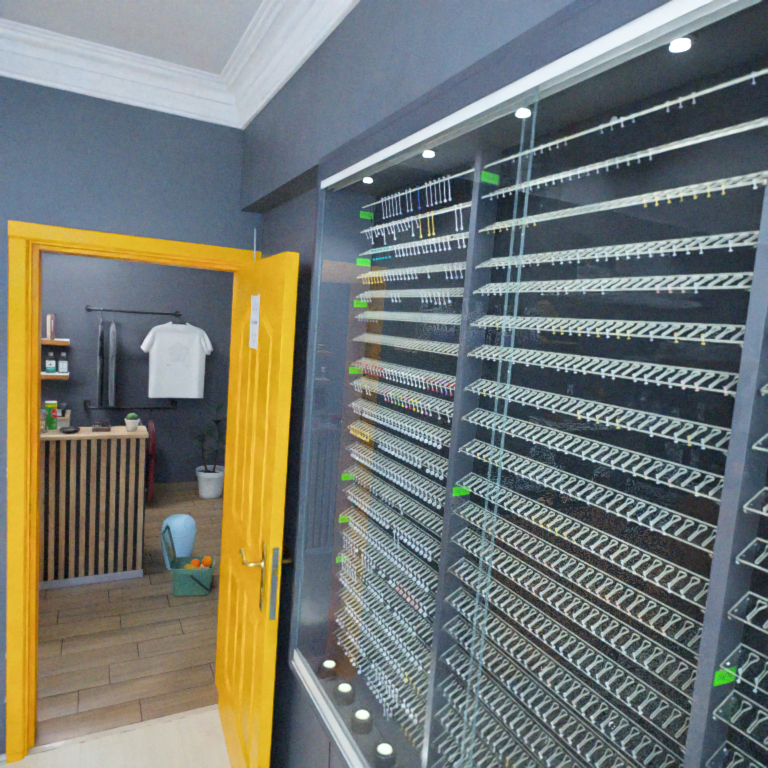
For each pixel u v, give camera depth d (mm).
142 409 5444
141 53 2008
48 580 3534
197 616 3384
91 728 2436
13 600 2158
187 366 5402
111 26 1828
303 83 1674
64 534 3541
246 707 2038
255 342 2035
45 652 2933
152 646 3053
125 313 5268
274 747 2126
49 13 1774
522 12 818
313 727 1770
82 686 2696
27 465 2135
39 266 2133
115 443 3607
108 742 2366
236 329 2400
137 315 5317
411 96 1101
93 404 5245
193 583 3593
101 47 1967
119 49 1988
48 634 3091
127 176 2163
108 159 2127
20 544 2145
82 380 5178
